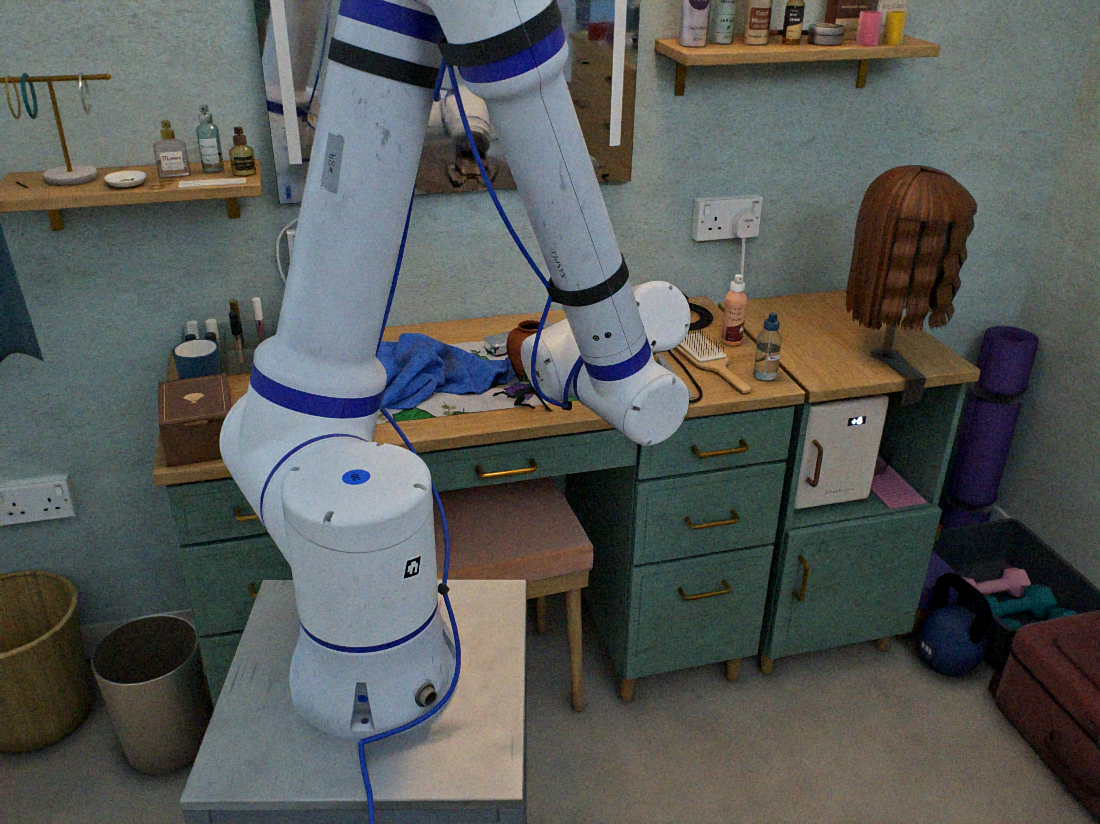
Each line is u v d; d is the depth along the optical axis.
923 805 1.954
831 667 2.282
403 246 1.218
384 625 1.058
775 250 2.243
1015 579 2.473
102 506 2.106
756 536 1.986
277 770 1.067
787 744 2.083
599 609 2.214
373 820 1.018
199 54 1.740
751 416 1.838
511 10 0.919
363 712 1.121
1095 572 2.379
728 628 2.093
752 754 2.059
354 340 1.133
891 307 1.824
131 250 1.869
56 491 2.021
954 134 2.222
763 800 1.959
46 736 2.031
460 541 1.937
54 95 1.646
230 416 1.229
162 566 2.215
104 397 1.992
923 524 2.099
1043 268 2.426
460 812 1.049
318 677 1.099
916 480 2.151
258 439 1.152
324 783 1.053
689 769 2.023
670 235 2.155
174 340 1.974
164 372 2.001
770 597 2.128
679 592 1.991
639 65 1.957
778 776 2.010
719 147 2.086
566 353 1.327
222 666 1.789
